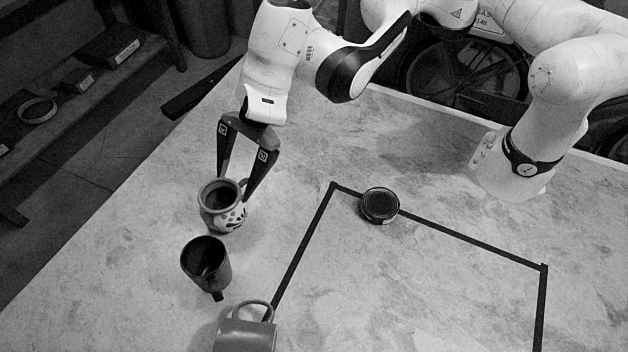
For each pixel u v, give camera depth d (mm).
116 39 2050
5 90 1909
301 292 682
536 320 670
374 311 667
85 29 2207
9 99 1840
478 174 850
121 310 649
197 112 947
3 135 1701
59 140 1977
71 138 1989
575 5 600
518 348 640
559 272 728
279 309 662
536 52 665
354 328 648
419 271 716
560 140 660
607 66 520
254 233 750
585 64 519
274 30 512
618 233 787
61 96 1869
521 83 1688
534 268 730
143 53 2105
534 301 691
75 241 723
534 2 634
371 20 691
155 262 704
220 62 2430
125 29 2110
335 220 776
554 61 539
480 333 652
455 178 856
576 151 927
